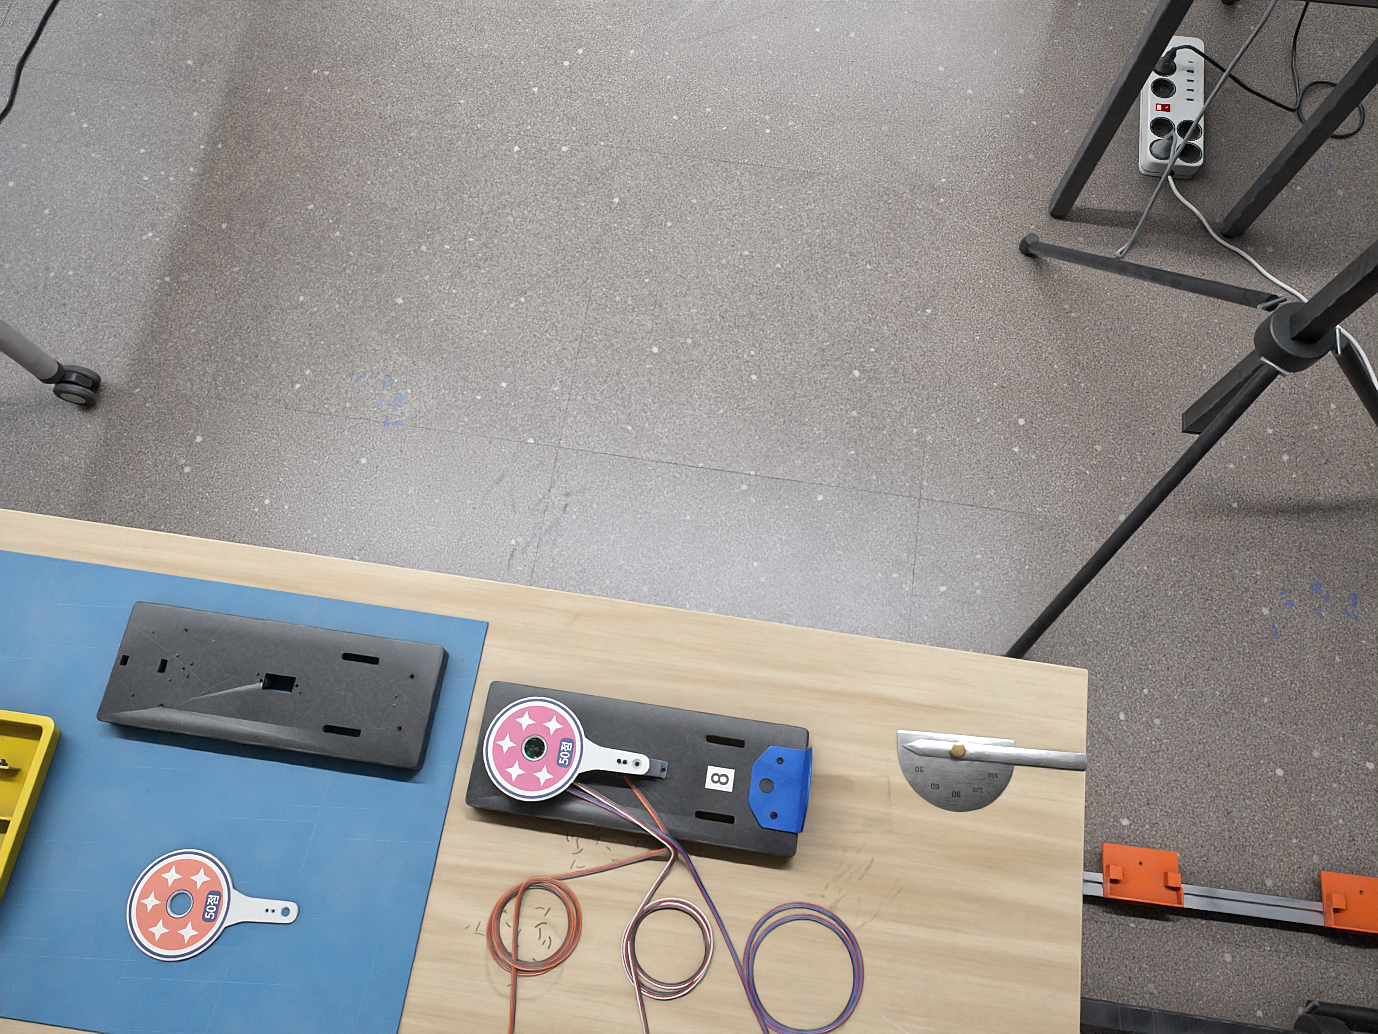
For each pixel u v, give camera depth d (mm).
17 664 815
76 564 841
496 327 1765
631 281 1794
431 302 1781
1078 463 1684
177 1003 738
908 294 1784
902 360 1744
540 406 1718
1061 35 1959
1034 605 1609
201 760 791
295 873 765
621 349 1752
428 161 1872
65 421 1710
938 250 1812
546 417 1712
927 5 1983
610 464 1685
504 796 766
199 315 1773
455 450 1693
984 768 789
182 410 1717
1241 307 1775
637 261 1806
